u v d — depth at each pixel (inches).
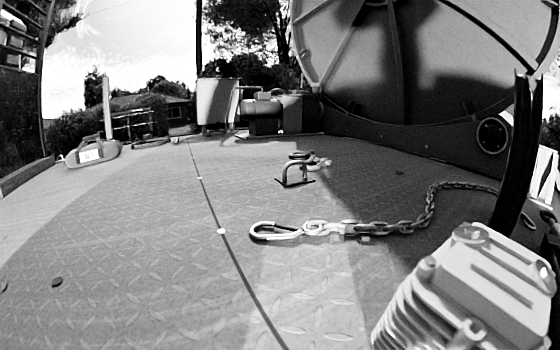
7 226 6.21
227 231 12.34
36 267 5.03
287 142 44.91
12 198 11.46
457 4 18.30
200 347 5.02
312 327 6.18
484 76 21.23
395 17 32.04
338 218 13.97
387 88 42.59
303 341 5.60
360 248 10.67
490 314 2.03
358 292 7.68
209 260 9.66
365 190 18.81
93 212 12.83
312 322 6.40
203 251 10.31
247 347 5.31
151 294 6.87
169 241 10.82
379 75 43.52
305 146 40.41
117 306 5.64
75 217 11.51
